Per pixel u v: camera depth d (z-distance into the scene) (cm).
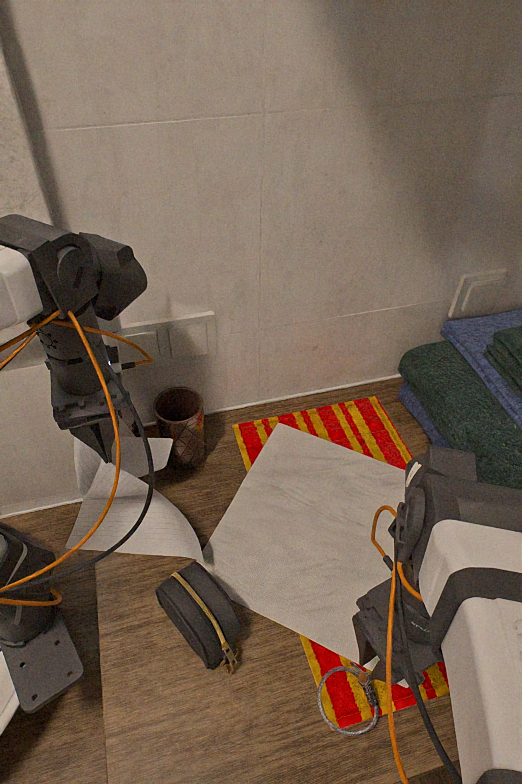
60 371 51.9
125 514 72.2
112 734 54.7
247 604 64.5
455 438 73.0
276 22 51.0
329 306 78.6
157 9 47.8
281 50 52.9
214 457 80.8
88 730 69.0
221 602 56.2
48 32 46.8
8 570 50.3
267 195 63.4
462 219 74.0
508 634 23.1
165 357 75.6
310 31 52.4
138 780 52.0
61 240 41.9
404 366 82.3
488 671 21.7
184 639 61.6
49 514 92.0
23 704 55.7
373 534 48.3
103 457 59.7
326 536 70.8
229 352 79.6
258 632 62.3
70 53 48.3
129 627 62.5
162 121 54.5
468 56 58.4
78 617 79.4
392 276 77.9
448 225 74.1
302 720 55.9
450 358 80.6
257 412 87.6
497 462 67.2
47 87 49.7
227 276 70.0
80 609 80.3
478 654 22.7
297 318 78.6
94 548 69.4
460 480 33.7
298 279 73.5
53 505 92.9
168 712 56.2
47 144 53.0
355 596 65.0
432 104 61.1
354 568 67.6
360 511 73.7
